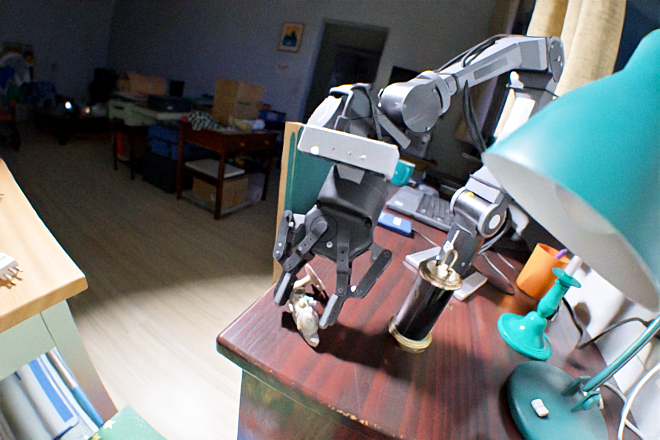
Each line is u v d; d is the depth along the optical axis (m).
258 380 0.254
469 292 0.414
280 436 0.285
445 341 0.308
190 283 1.284
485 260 0.584
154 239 1.520
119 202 1.784
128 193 1.950
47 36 3.330
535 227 0.829
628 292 0.102
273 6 3.069
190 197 2.099
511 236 0.850
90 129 2.888
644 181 0.060
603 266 0.129
